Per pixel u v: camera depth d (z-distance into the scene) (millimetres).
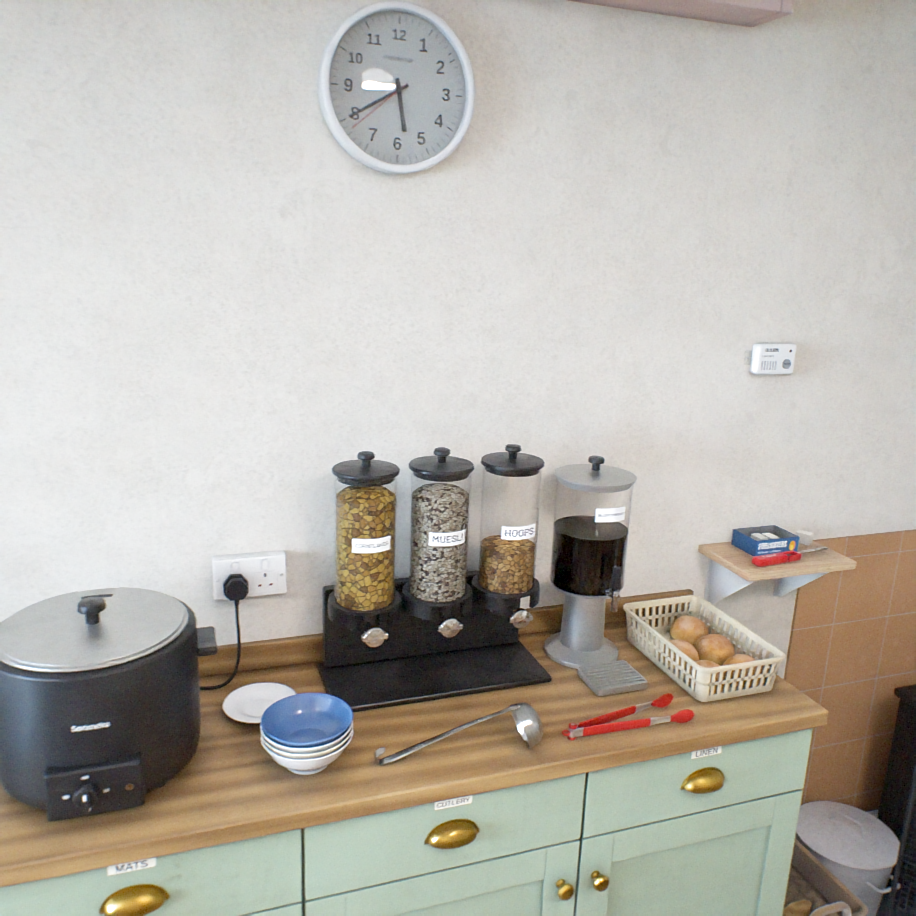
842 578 2306
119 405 1572
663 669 1834
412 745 1536
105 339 1535
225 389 1630
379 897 1472
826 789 2506
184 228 1532
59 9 1385
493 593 1725
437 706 1667
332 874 1426
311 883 1417
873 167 2006
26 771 1281
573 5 1667
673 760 1624
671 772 1631
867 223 2041
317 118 1561
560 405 1885
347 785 1417
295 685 1725
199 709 1461
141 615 1420
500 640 1895
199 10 1452
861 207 2023
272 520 1728
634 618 1916
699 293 1932
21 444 1532
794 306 2031
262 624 1779
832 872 2202
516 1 1628
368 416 1741
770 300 2003
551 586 2001
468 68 1586
